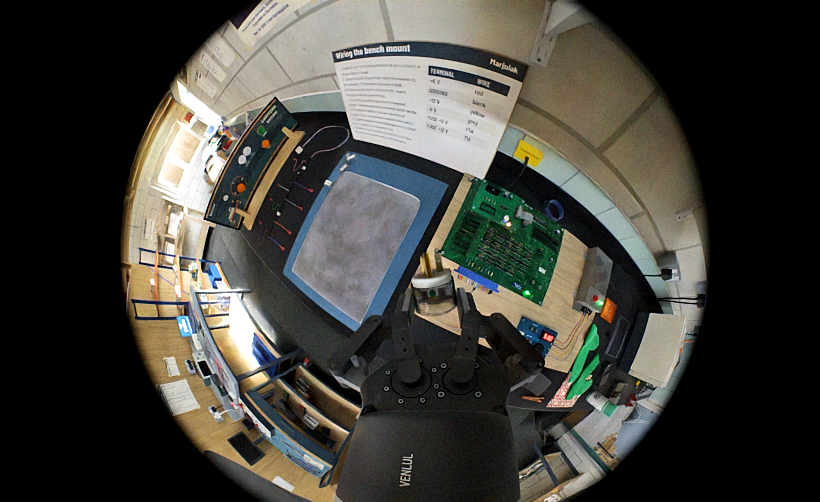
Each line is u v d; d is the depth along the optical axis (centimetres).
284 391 76.2
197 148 92.2
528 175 35.5
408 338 9.9
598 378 24.4
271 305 140.3
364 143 46.0
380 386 7.2
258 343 101.4
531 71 12.5
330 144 47.9
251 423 37.0
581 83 8.1
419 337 36.6
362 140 45.8
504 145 32.1
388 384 7.3
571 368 29.2
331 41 15.1
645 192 10.7
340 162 45.6
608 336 27.0
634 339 20.7
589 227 33.9
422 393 6.7
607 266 29.1
